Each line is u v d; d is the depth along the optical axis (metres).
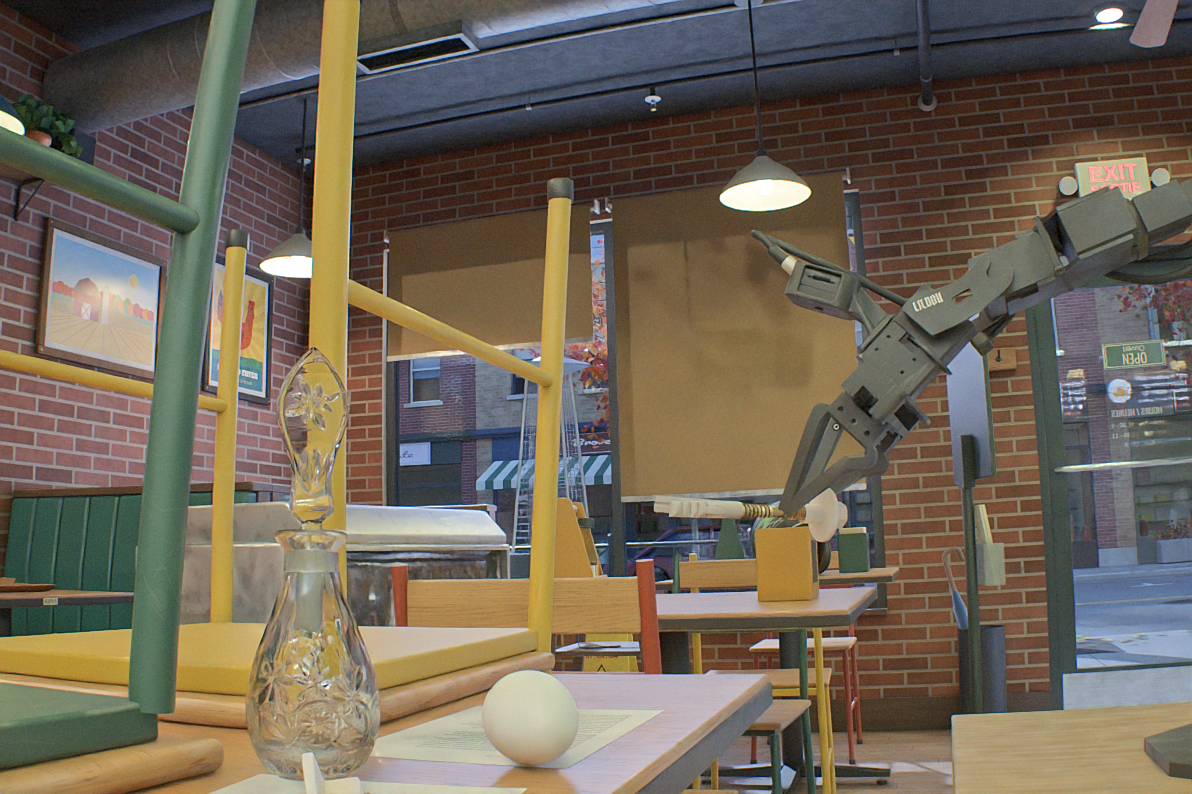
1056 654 4.243
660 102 4.961
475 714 0.630
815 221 4.761
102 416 4.100
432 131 5.216
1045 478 4.370
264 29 3.499
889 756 3.838
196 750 0.432
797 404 4.668
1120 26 3.995
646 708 0.641
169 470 0.450
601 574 2.161
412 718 0.617
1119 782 0.562
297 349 5.556
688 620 1.612
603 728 0.569
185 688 0.605
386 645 0.745
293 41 3.492
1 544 3.515
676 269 4.941
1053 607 4.278
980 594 4.351
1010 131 4.589
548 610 0.906
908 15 4.102
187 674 0.606
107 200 0.423
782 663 3.536
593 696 0.705
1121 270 4.410
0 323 3.598
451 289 5.306
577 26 4.188
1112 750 0.650
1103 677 4.187
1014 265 0.669
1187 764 0.549
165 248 4.559
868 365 0.645
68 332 3.928
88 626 3.314
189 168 0.481
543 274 5.155
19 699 0.416
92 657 0.631
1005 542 4.350
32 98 3.616
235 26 0.498
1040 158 4.528
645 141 5.156
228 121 0.491
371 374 5.456
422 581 1.348
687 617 1.615
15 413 3.642
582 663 4.022
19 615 3.430
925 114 4.728
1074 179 4.391
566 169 5.270
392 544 2.350
